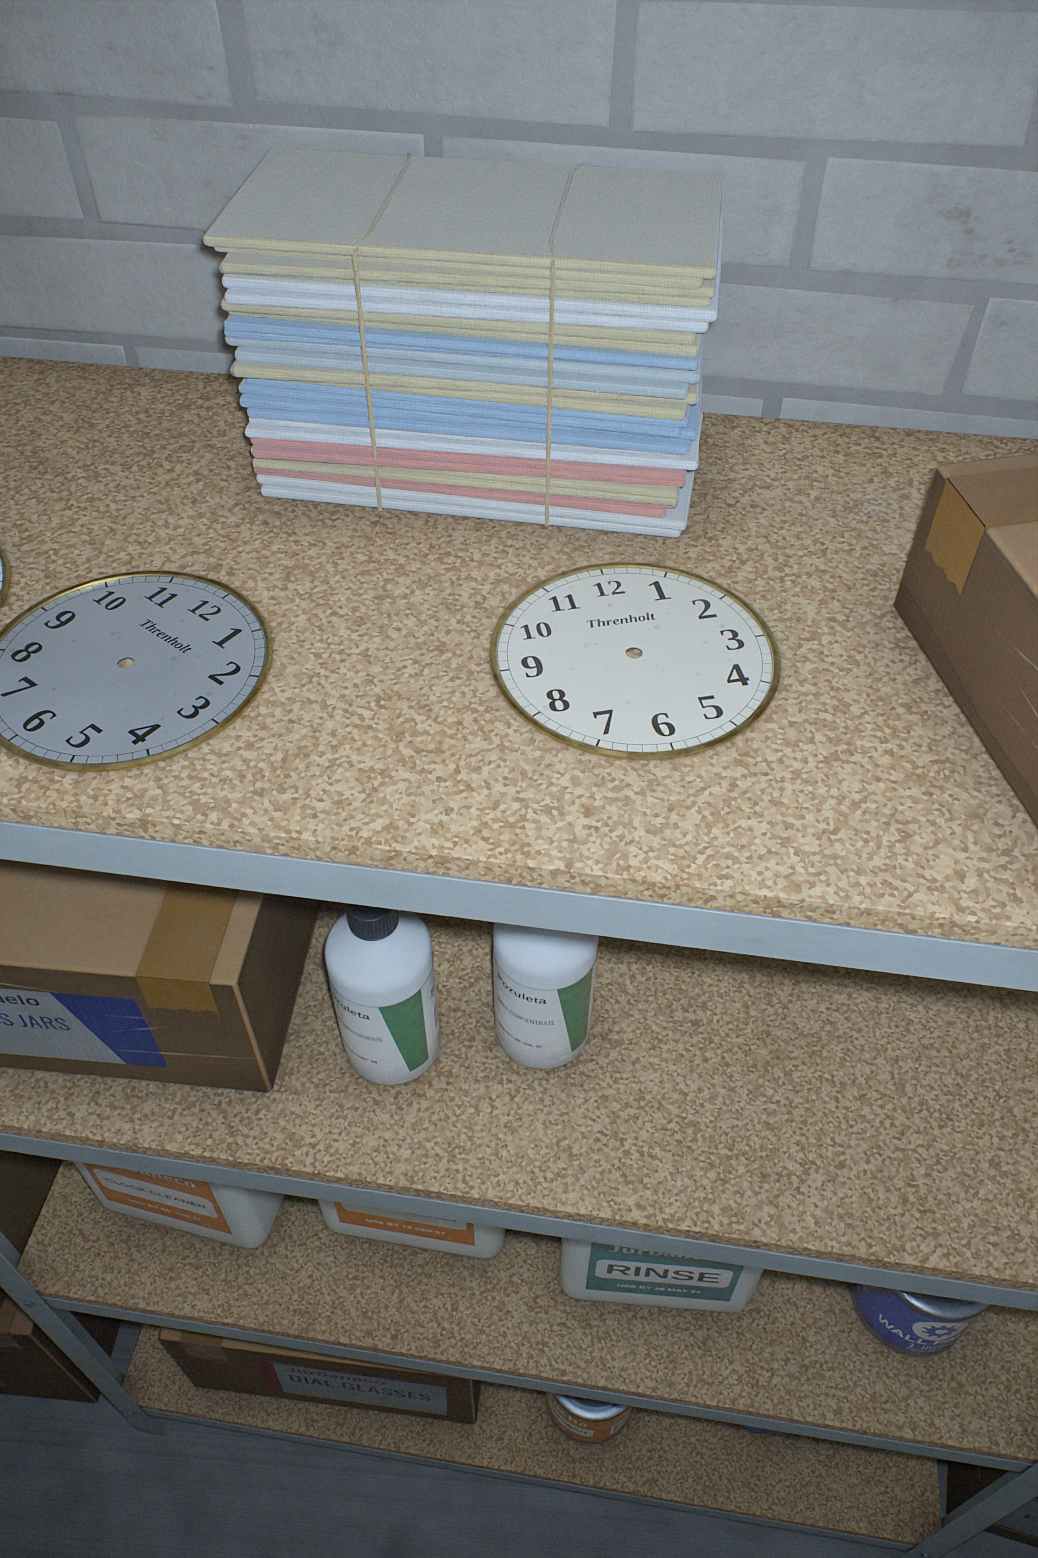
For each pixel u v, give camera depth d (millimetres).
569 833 525
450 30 639
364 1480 1518
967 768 552
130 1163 849
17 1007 791
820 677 595
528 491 664
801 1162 814
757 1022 889
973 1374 1089
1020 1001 901
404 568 655
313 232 588
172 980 742
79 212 748
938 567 578
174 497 702
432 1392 1347
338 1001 786
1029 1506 1356
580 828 527
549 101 657
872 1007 898
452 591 642
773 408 774
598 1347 1105
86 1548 1468
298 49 658
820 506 695
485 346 604
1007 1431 1057
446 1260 1160
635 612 628
